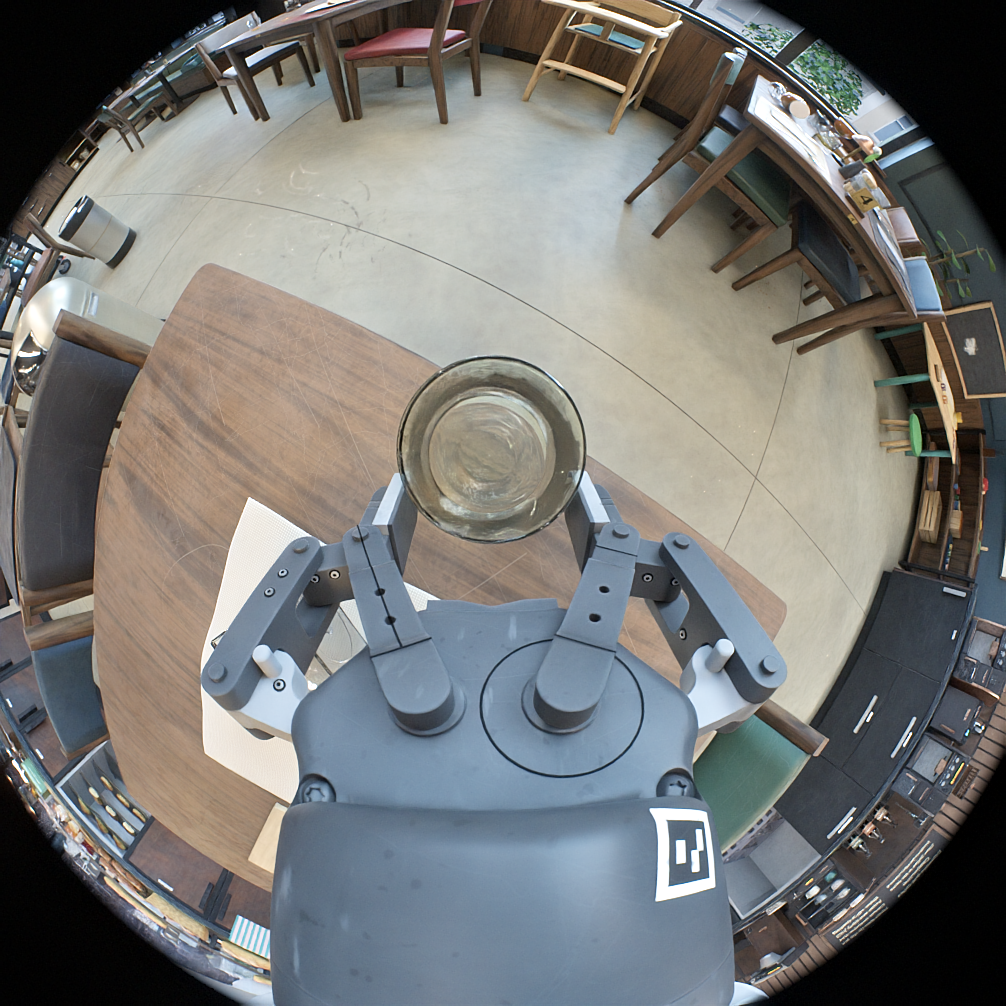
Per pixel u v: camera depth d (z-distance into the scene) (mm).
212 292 230
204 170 733
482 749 53
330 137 830
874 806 492
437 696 55
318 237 897
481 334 990
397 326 962
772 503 1147
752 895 716
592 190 980
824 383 1156
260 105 592
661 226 946
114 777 589
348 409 259
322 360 253
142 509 238
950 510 934
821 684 1324
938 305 291
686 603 105
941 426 1082
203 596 253
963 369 568
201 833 264
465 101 873
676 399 1069
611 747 53
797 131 281
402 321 962
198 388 239
